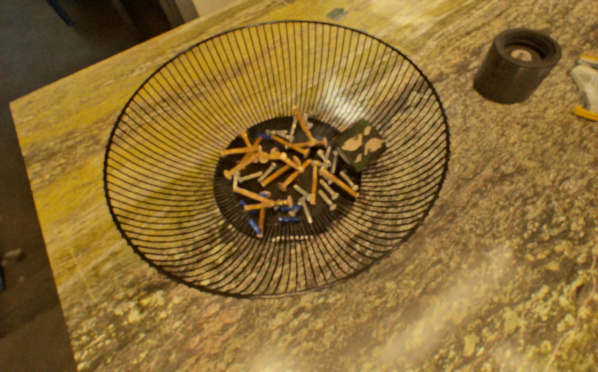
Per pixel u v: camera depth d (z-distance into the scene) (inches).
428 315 12.86
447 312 12.87
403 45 21.57
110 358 12.91
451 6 23.43
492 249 14.04
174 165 17.74
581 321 12.35
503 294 13.06
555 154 16.30
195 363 12.59
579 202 14.87
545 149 16.49
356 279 13.80
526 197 15.19
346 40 22.29
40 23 89.75
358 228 15.01
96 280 14.64
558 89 18.53
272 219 15.52
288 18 24.16
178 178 17.26
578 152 16.26
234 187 15.75
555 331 12.24
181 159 17.92
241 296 9.47
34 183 17.81
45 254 52.75
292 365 12.31
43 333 46.27
